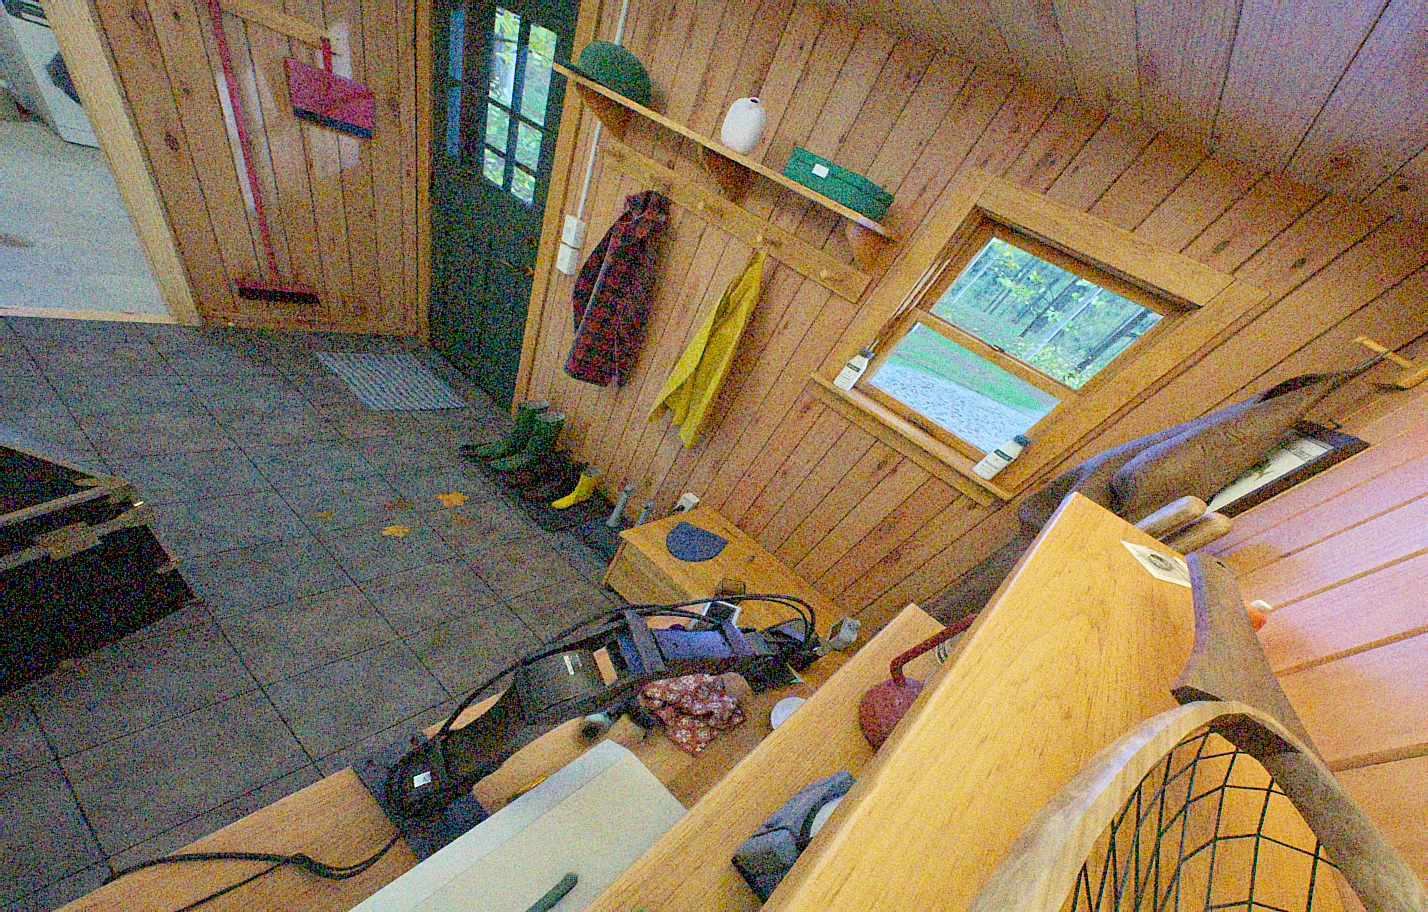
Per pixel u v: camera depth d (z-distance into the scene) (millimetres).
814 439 1618
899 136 1156
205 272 2113
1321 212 850
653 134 1518
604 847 497
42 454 996
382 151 2152
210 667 1264
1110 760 146
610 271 1639
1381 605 348
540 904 418
